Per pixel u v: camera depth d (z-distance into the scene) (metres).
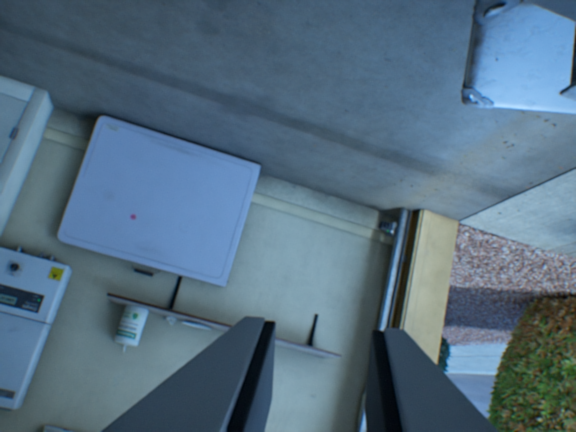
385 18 1.718
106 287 2.854
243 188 3.006
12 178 2.702
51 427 2.604
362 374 3.077
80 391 2.701
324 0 1.706
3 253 2.624
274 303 3.054
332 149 2.677
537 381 3.769
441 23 1.681
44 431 2.554
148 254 2.860
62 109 2.987
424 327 2.952
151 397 0.063
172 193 2.921
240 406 0.065
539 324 4.027
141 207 2.879
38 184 2.899
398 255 3.097
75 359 2.732
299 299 3.096
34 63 2.555
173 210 2.912
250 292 3.036
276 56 2.049
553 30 1.136
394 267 3.072
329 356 2.870
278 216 3.190
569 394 3.737
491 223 3.093
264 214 3.171
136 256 2.846
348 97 2.200
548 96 1.346
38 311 2.597
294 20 1.829
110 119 2.895
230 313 2.980
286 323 3.043
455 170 2.583
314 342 3.055
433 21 1.681
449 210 3.057
